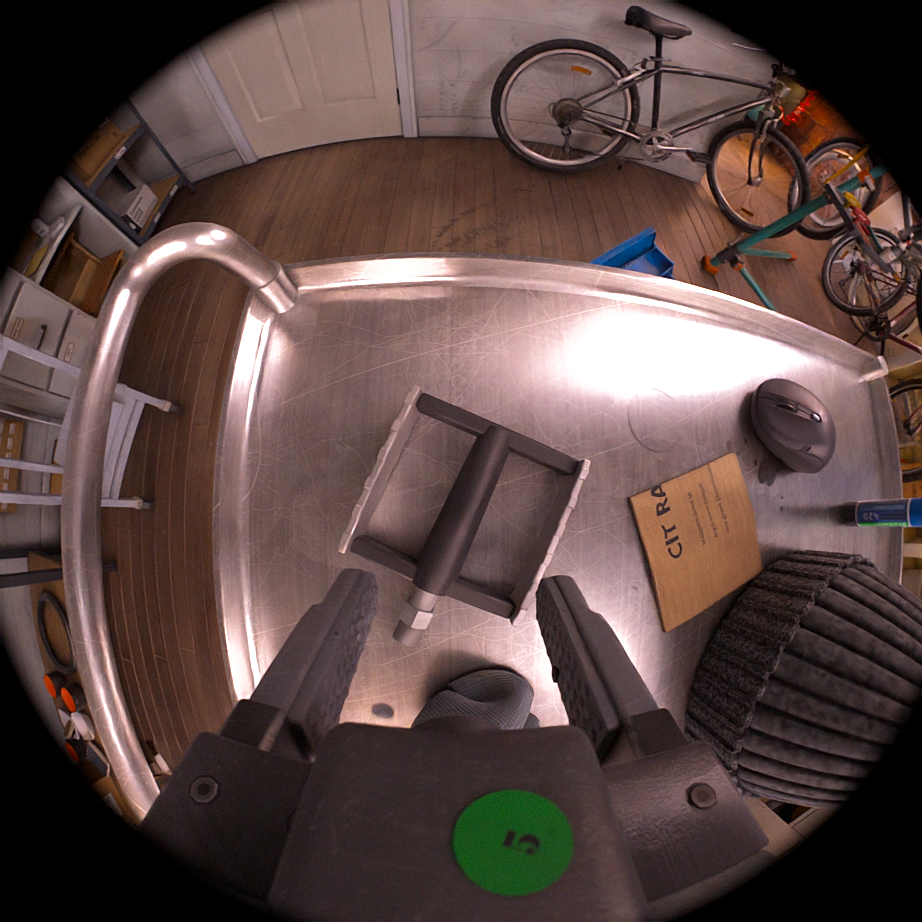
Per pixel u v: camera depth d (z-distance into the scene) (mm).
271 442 176
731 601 178
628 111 810
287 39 519
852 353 206
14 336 385
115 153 509
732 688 133
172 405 881
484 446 157
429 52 719
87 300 743
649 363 197
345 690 62
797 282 1235
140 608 823
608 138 1131
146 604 831
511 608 151
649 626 174
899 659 61
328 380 183
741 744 108
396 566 151
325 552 170
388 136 1182
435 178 1138
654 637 173
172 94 538
